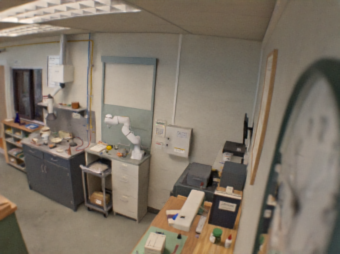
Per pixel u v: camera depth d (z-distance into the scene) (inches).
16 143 146.79
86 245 98.71
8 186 132.42
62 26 83.94
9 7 42.20
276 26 36.68
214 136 106.91
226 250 41.85
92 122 128.51
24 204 118.76
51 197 128.56
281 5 24.99
